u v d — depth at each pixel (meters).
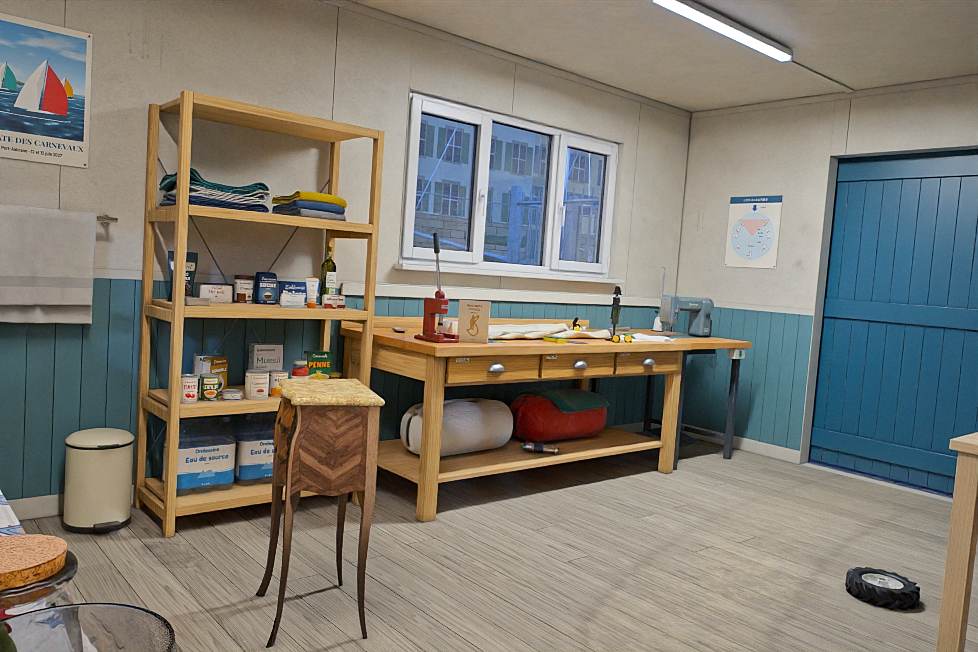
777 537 3.512
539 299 4.824
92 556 2.760
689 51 4.221
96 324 3.174
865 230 4.877
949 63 4.111
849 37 3.810
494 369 3.503
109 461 2.981
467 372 3.428
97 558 2.745
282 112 3.127
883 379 4.784
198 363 3.303
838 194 5.012
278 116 3.117
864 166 4.868
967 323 4.413
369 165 3.952
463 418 3.839
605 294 5.263
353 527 3.251
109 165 3.151
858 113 4.763
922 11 3.402
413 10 3.863
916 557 3.372
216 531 3.093
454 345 3.383
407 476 3.485
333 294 3.679
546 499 3.854
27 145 2.950
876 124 4.679
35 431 3.066
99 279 3.165
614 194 5.289
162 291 3.334
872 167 4.830
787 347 5.105
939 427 4.538
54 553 0.334
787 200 5.118
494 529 3.351
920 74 4.347
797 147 5.067
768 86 4.828
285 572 2.228
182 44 3.292
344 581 2.696
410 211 4.168
